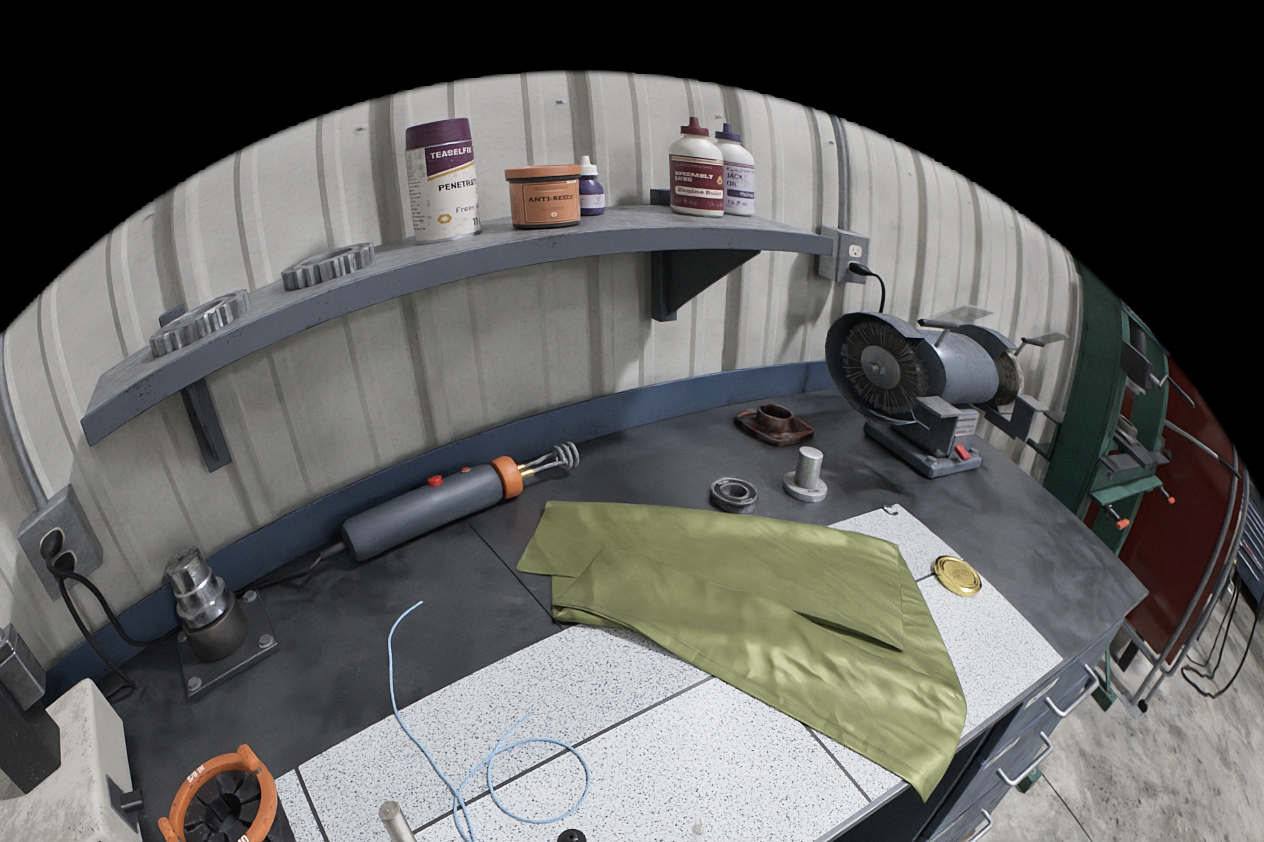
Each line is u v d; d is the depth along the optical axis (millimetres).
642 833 602
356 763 646
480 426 834
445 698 676
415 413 764
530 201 417
